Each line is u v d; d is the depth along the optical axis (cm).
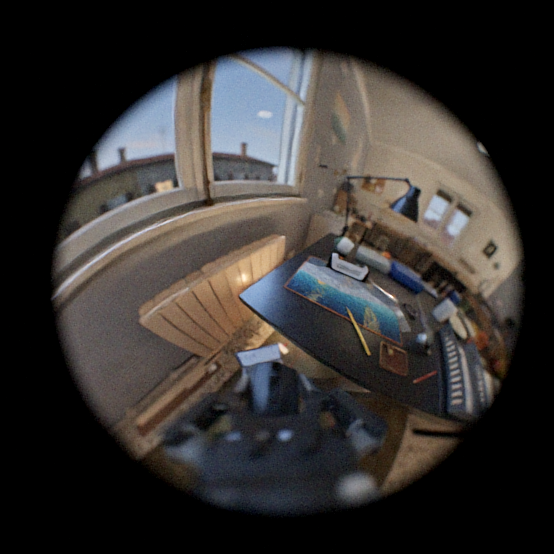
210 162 28.0
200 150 22.1
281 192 68.0
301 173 69.4
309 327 26.5
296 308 30.1
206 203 37.8
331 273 42.3
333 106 35.1
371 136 120.4
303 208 95.6
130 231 20.1
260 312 28.0
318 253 52.7
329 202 136.7
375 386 16.6
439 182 97.2
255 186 51.0
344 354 22.2
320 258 49.6
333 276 41.1
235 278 56.8
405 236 195.6
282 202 66.4
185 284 39.0
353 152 109.3
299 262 45.3
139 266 24.4
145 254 25.1
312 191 91.2
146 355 33.3
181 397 44.7
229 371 70.0
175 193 25.6
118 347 19.4
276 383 10.5
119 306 20.0
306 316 28.6
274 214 71.8
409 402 12.2
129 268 21.2
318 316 29.0
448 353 16.9
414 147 81.6
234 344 85.7
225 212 44.9
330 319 28.6
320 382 50.9
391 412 46.2
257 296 31.4
